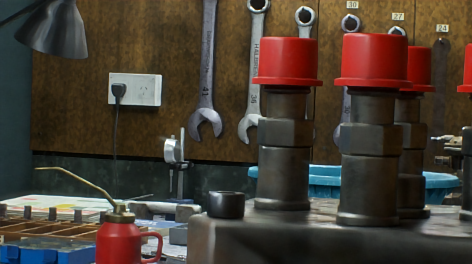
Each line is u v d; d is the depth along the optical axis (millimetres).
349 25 2925
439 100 2872
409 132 348
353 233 286
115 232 2052
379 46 292
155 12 3055
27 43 2358
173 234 2489
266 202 330
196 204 3057
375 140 293
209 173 3047
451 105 2866
